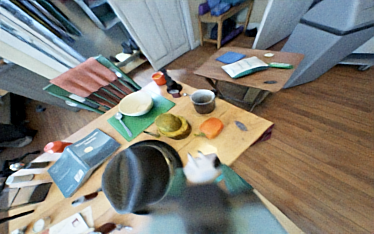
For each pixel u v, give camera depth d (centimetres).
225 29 178.5
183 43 181.5
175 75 170.8
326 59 84.8
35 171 45.2
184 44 183.1
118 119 48.3
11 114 173.5
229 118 39.2
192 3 144.9
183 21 155.9
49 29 103.8
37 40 71.8
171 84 47.0
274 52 61.8
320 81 115.4
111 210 32.3
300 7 124.7
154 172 26.7
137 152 28.2
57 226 33.0
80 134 50.5
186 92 50.0
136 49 162.4
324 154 84.4
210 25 186.9
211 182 9.3
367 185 71.8
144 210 30.0
